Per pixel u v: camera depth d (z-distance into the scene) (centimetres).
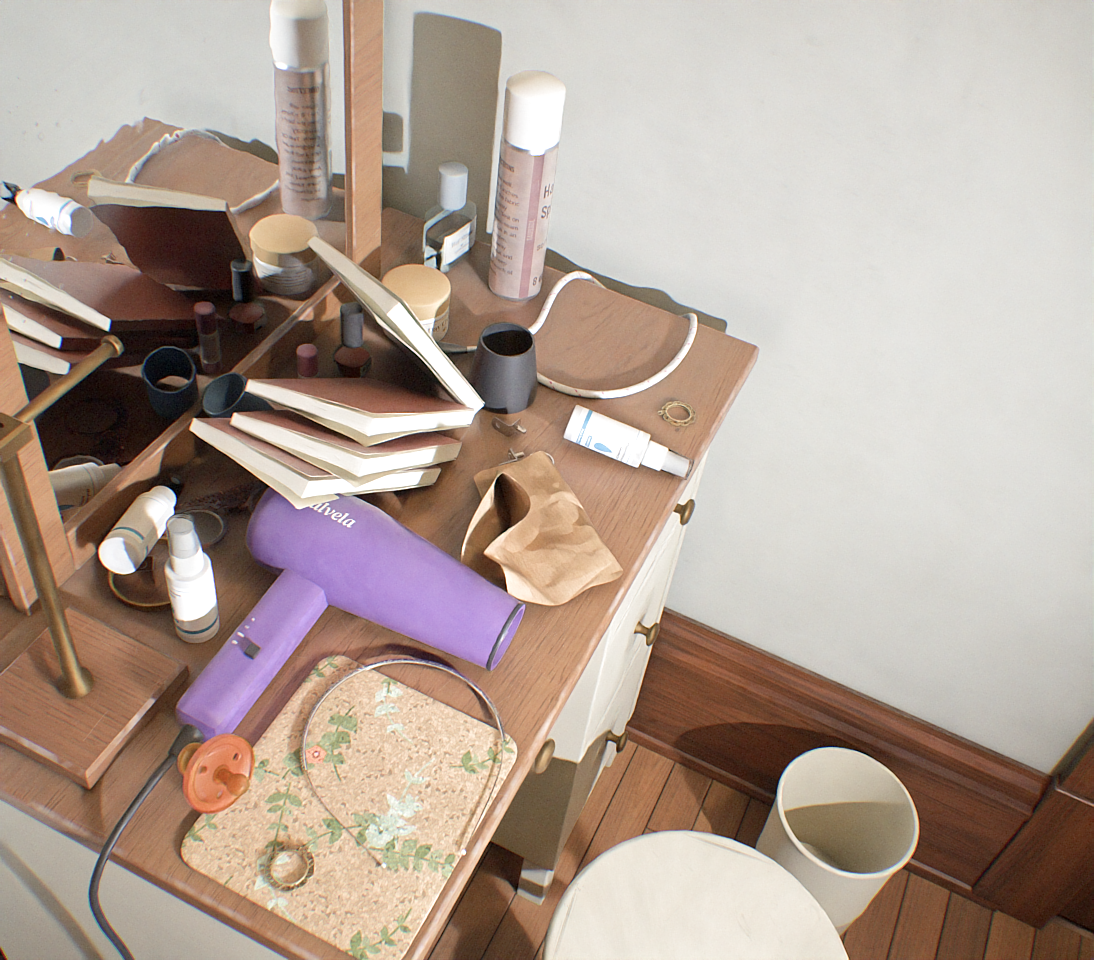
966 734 141.6
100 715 76.5
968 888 156.2
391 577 81.5
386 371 105.6
